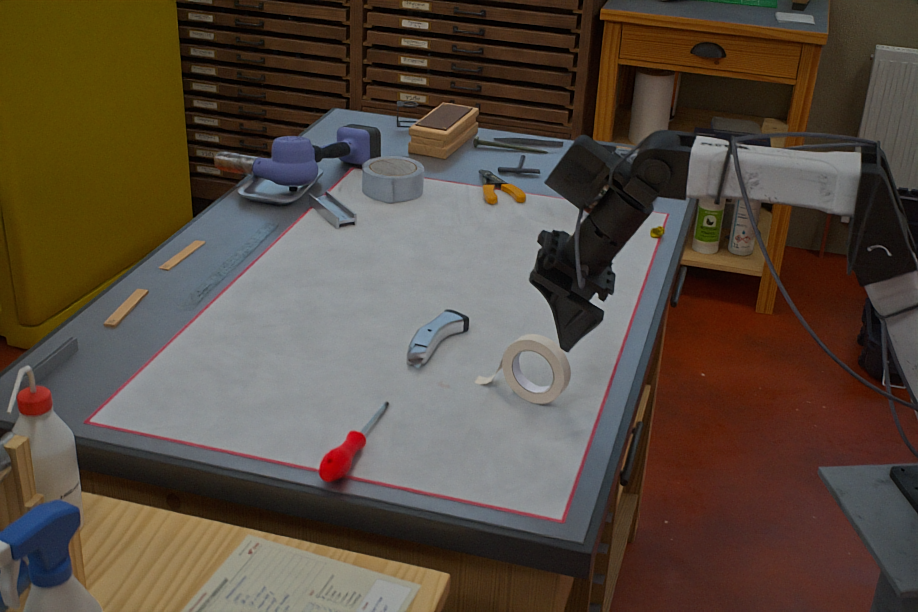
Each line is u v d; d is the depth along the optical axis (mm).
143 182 3679
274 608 1247
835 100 4010
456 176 2252
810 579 2658
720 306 3826
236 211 2059
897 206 1327
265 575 1292
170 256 1890
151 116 3654
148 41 3568
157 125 3692
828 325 3743
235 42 3875
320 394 1546
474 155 2357
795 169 1300
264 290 1799
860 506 1466
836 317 3794
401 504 1349
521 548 1314
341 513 1363
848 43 3921
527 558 1317
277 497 1379
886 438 3182
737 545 2752
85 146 3381
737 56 3471
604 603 2252
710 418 3230
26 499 1206
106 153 3478
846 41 3920
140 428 1458
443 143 2316
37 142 3188
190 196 3946
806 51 3414
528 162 2336
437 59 3711
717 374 3442
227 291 1791
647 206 1350
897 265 1290
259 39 3847
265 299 1773
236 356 1622
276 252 1919
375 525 1357
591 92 3798
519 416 1521
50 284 3350
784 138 3895
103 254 3556
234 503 1458
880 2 3840
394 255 1929
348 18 3758
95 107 3391
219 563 1307
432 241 1984
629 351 1685
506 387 1582
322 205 2045
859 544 2776
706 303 3840
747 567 2684
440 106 2443
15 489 1198
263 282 1822
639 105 3726
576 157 1374
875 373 3416
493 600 1412
